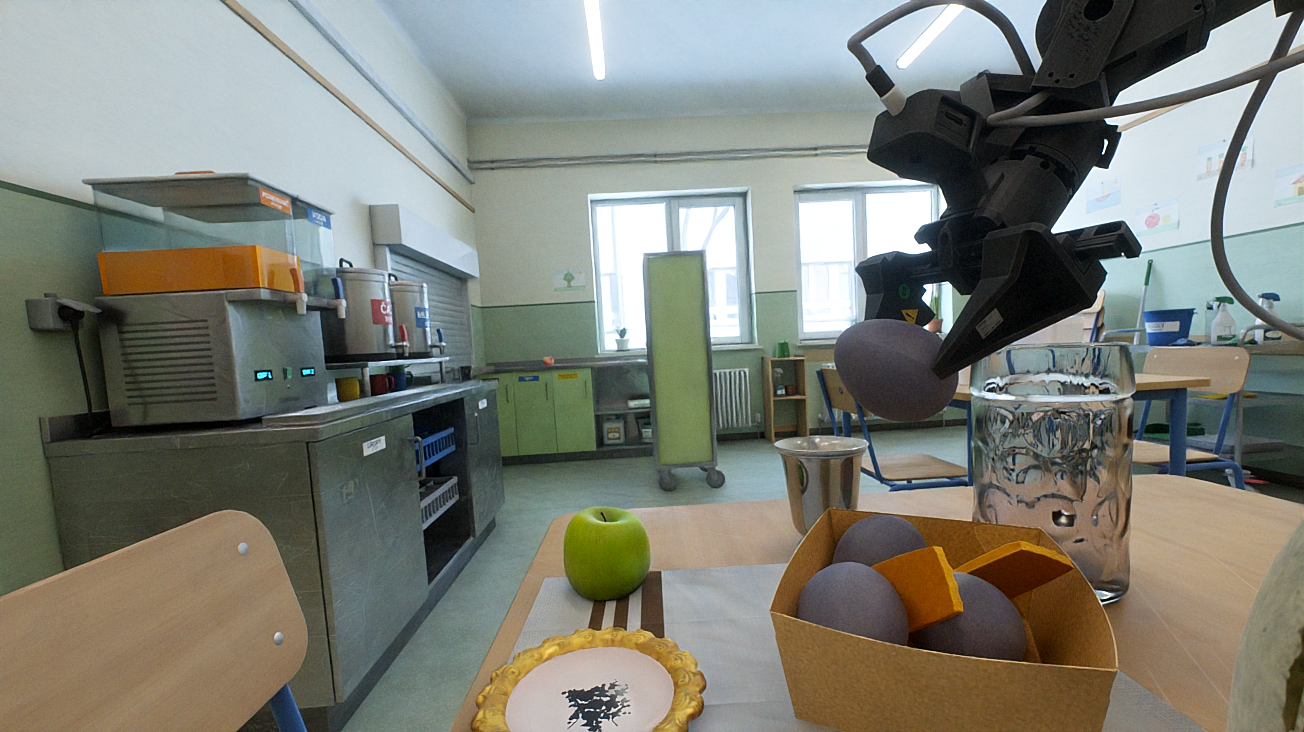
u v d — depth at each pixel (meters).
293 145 2.258
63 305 1.251
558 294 4.978
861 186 5.181
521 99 4.494
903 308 0.368
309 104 2.394
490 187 4.881
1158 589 0.402
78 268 1.342
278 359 1.504
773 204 5.006
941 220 0.337
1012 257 0.275
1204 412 3.304
